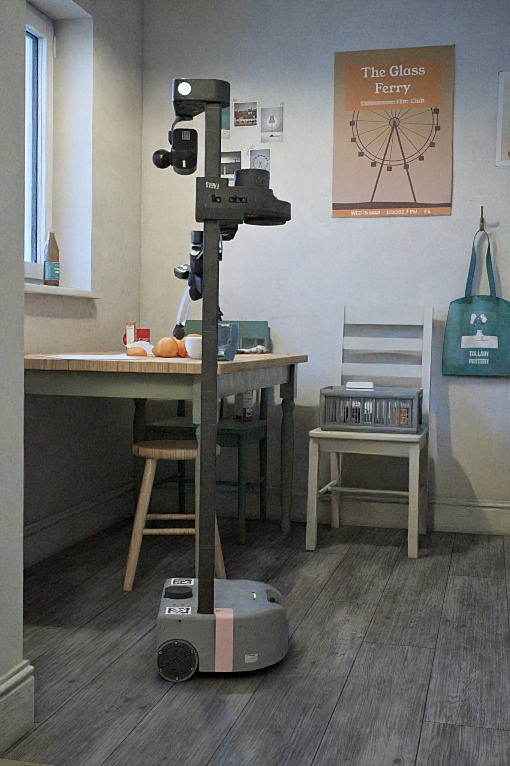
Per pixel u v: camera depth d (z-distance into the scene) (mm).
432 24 3922
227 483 3910
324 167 4057
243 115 4128
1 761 1801
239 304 4175
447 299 3958
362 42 3994
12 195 1848
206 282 2202
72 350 3604
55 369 2791
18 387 1895
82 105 3724
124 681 2230
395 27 3958
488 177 3896
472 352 3902
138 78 4183
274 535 3859
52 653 2413
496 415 3931
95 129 3750
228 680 2248
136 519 3031
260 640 2255
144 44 4225
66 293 3447
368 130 4001
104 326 3896
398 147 3975
